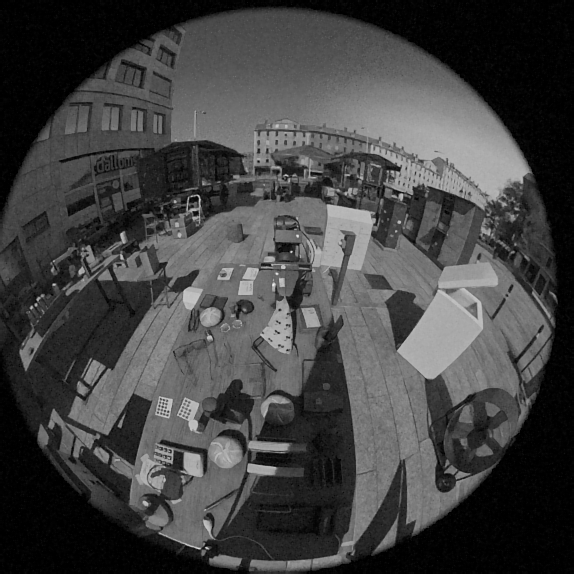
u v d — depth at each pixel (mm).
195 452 315
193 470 262
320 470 289
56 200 1857
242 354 644
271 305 863
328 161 7529
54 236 2239
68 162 1712
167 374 536
